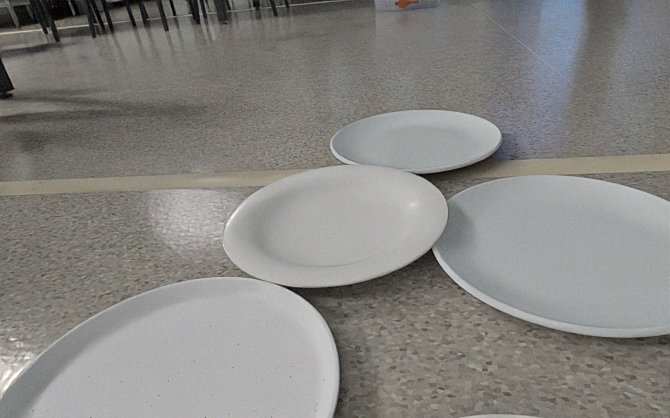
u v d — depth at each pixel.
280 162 0.769
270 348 0.389
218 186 0.708
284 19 2.616
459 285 0.448
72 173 0.822
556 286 0.422
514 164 0.667
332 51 1.603
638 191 0.523
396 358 0.377
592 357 0.358
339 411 0.339
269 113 1.024
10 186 0.792
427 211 0.524
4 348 0.436
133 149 0.903
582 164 0.645
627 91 0.907
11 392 0.361
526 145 0.727
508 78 1.076
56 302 0.491
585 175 0.620
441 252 0.462
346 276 0.434
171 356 0.393
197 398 0.352
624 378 0.338
